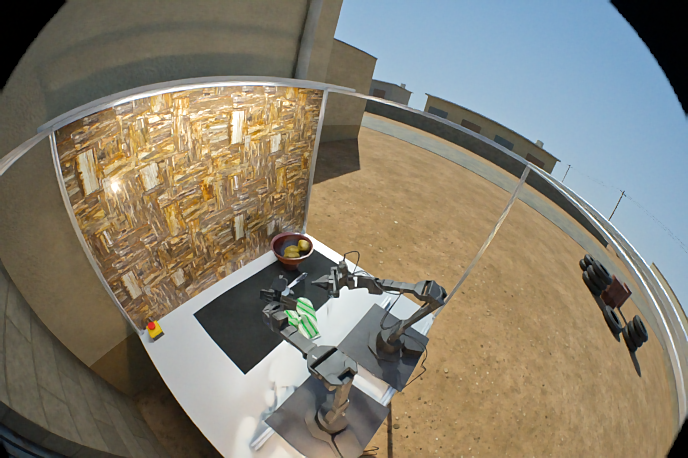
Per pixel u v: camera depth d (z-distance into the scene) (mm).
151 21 311
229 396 825
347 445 706
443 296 856
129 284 746
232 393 839
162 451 927
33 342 297
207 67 685
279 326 696
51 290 480
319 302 1305
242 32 667
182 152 694
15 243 239
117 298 708
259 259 1458
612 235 128
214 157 830
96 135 366
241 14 579
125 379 1067
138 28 292
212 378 861
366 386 991
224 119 756
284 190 1327
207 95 627
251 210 1197
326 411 773
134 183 588
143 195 645
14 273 251
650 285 57
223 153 855
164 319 991
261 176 1118
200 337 986
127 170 538
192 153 733
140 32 315
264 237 1414
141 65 435
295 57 1004
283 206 1403
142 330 887
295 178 1345
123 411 853
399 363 1069
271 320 717
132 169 554
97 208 494
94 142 372
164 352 869
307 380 930
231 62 757
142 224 698
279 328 696
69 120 241
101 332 824
